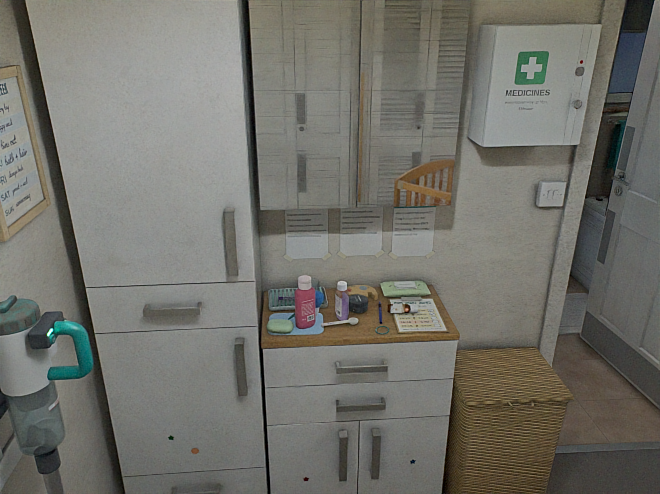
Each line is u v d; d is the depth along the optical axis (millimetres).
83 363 1059
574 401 2703
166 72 1309
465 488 1985
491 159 1824
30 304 1025
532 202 1898
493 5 1633
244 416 1737
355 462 1858
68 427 1519
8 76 1213
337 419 1779
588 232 3744
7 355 1002
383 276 1967
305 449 1818
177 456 1779
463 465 1940
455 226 1911
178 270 1517
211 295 1556
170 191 1426
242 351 1600
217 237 1488
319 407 1753
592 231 3695
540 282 2030
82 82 1304
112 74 1302
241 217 1470
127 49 1283
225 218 1432
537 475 1985
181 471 1805
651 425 2553
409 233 1905
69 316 1544
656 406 2674
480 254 1963
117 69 1298
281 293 1885
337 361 1688
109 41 1273
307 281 1636
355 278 1961
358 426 1798
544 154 1832
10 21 1276
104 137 1358
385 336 1668
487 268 1988
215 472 1819
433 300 1870
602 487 2221
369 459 1858
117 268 1500
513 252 1970
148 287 1531
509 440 1903
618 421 2575
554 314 2072
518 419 1866
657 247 2581
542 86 1591
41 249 1385
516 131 1638
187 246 1491
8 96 1221
